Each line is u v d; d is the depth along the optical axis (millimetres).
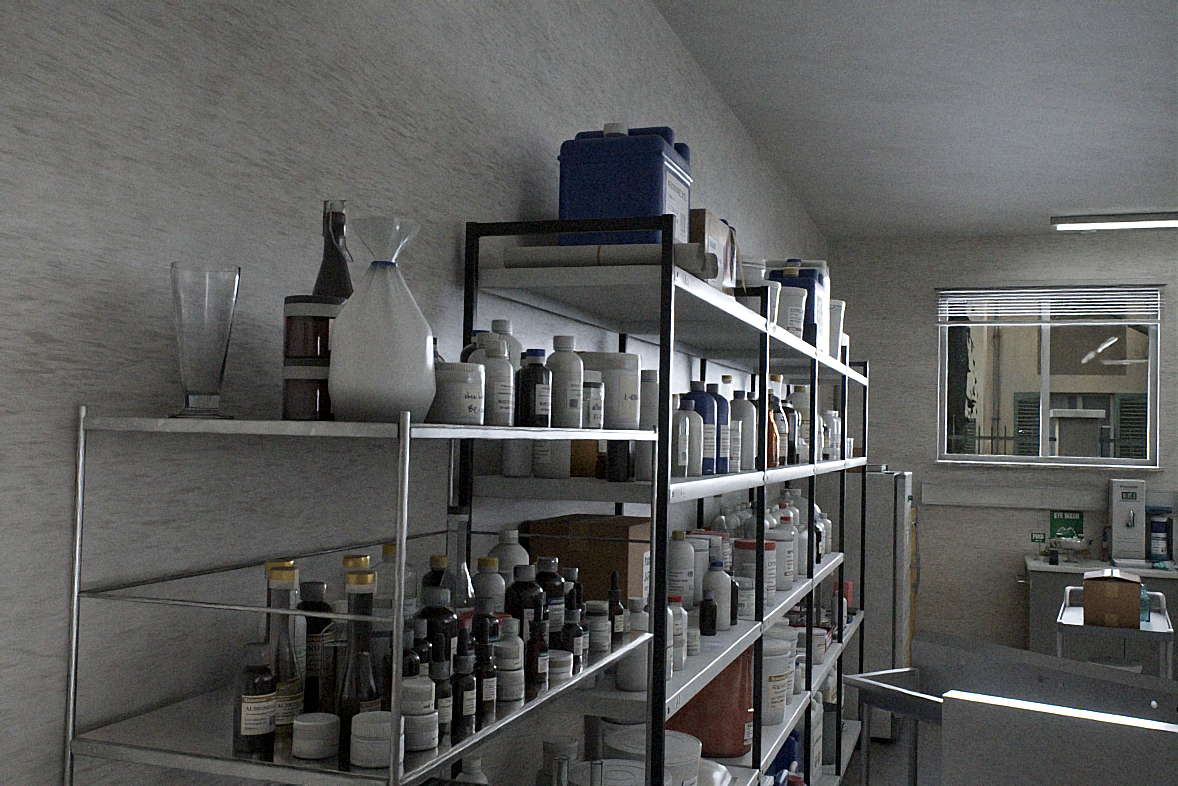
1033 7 3662
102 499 1386
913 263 7885
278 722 1309
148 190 1457
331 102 1867
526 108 2672
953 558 7726
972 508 7700
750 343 3969
